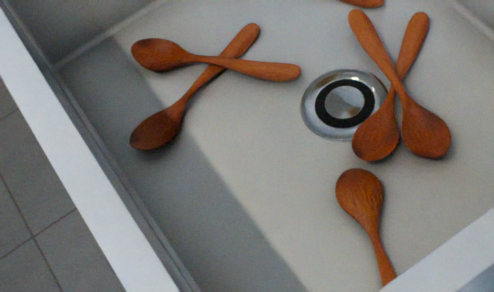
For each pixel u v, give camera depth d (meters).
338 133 0.819
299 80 0.867
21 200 1.704
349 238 0.755
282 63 0.867
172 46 0.923
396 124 0.800
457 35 0.855
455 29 0.860
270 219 0.784
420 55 0.851
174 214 0.810
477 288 0.489
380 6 0.899
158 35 0.946
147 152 0.858
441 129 0.788
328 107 0.836
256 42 0.909
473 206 0.746
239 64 0.877
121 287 1.543
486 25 0.848
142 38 0.949
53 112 0.607
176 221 0.805
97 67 0.940
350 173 0.781
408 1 0.895
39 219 1.668
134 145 0.843
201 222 0.798
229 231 0.786
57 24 0.918
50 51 0.938
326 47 0.884
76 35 0.944
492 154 0.771
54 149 0.588
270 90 0.868
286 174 0.807
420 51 0.854
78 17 0.928
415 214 0.754
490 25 0.842
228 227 0.789
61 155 0.583
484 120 0.793
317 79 0.861
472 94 0.812
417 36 0.858
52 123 0.602
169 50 0.924
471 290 0.485
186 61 0.898
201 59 0.891
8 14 0.784
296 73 0.851
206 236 0.789
